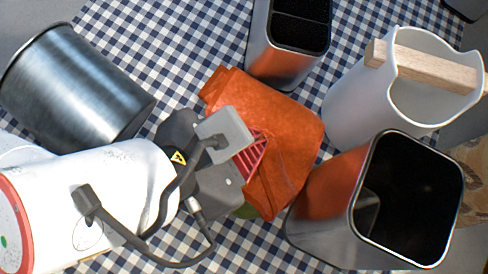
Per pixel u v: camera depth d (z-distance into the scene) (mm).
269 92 549
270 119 533
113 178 300
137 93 488
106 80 484
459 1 610
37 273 249
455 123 542
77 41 521
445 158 347
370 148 361
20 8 684
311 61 491
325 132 543
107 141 447
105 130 451
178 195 328
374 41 411
